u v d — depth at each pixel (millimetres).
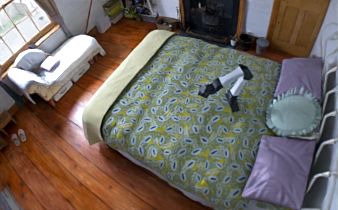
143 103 1924
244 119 1464
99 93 2190
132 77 2158
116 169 2294
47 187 2362
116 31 4227
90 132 2181
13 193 2410
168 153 1535
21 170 2638
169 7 3559
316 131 1018
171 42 2397
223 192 1224
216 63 1962
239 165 1267
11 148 2965
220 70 1878
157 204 1881
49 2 3234
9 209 2247
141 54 2369
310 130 1035
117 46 3871
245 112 1507
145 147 1663
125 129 1811
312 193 892
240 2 2517
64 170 2472
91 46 3418
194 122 1608
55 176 2444
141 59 2308
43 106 3389
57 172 2477
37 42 3488
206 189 1297
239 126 1444
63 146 2731
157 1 3640
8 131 3235
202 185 1320
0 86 3136
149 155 1621
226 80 1353
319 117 1023
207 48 2166
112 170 2299
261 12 2423
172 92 1881
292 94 1328
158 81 2048
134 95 2020
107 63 3627
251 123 1419
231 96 1494
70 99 3307
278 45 2546
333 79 1215
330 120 1066
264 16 2428
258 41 2611
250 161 1253
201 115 1626
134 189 2067
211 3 3118
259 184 1030
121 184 2150
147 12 4069
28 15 3239
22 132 3059
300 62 1405
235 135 1412
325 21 1718
